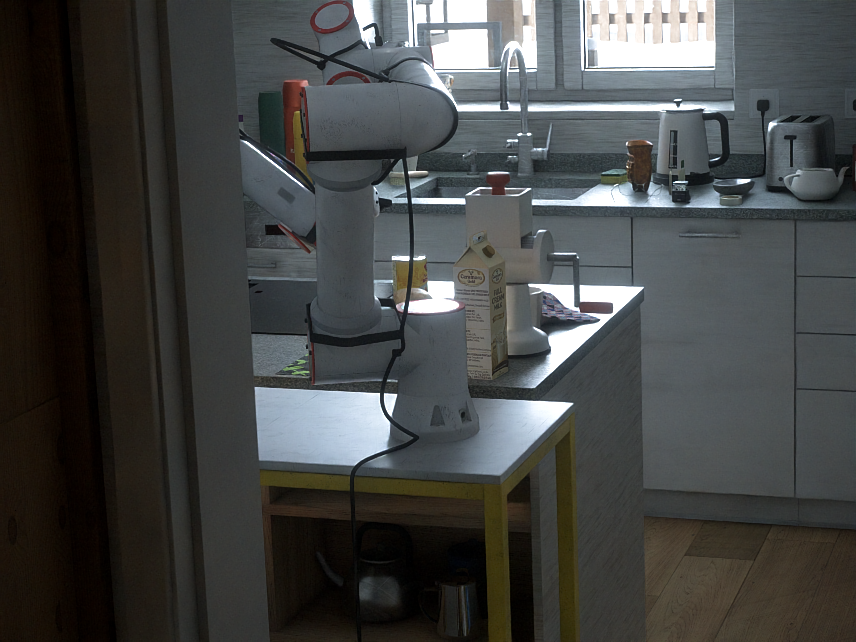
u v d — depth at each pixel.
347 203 3.029
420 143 2.974
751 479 5.551
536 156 6.077
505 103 5.859
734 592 5.107
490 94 6.444
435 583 3.790
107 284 2.027
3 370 1.980
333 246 3.079
